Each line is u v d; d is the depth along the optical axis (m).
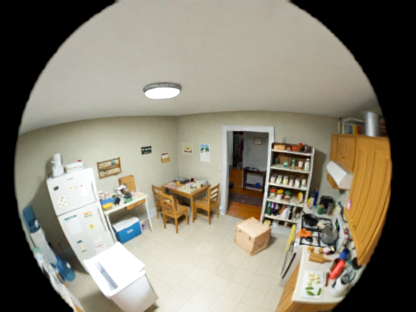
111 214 2.695
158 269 2.034
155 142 3.496
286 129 2.493
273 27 0.300
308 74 0.630
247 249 2.350
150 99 1.585
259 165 4.966
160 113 3.048
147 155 3.358
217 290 1.659
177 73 0.862
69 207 1.387
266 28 0.319
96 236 1.743
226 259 2.281
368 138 0.552
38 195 1.299
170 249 2.541
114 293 0.820
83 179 1.573
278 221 2.840
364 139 0.626
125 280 1.029
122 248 1.378
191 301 1.473
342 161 1.175
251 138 4.911
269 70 0.734
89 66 0.459
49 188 1.119
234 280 1.817
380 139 0.369
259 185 4.880
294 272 1.282
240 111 2.934
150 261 2.192
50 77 0.325
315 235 1.410
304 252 1.151
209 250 2.529
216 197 3.465
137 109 2.157
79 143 1.983
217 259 2.295
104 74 0.625
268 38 0.386
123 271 1.119
